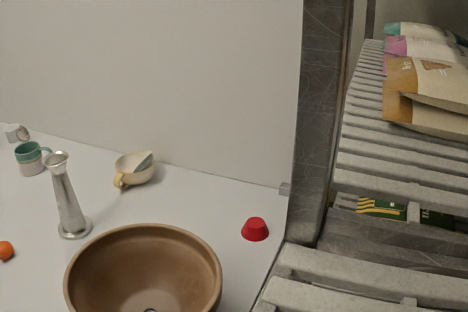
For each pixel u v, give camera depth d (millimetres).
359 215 420
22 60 1243
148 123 1122
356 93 772
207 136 1057
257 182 1061
